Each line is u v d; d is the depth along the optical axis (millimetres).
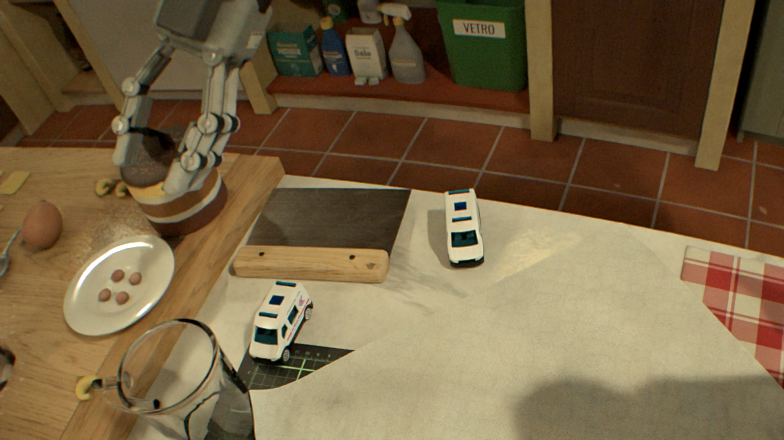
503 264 581
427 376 529
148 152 549
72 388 537
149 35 1877
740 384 504
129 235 618
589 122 1811
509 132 1935
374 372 536
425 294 573
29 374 551
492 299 562
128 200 646
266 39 1938
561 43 1579
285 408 525
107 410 522
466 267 583
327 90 1975
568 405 510
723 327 529
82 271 582
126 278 582
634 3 1413
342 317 570
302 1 2044
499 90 1887
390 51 1856
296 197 633
